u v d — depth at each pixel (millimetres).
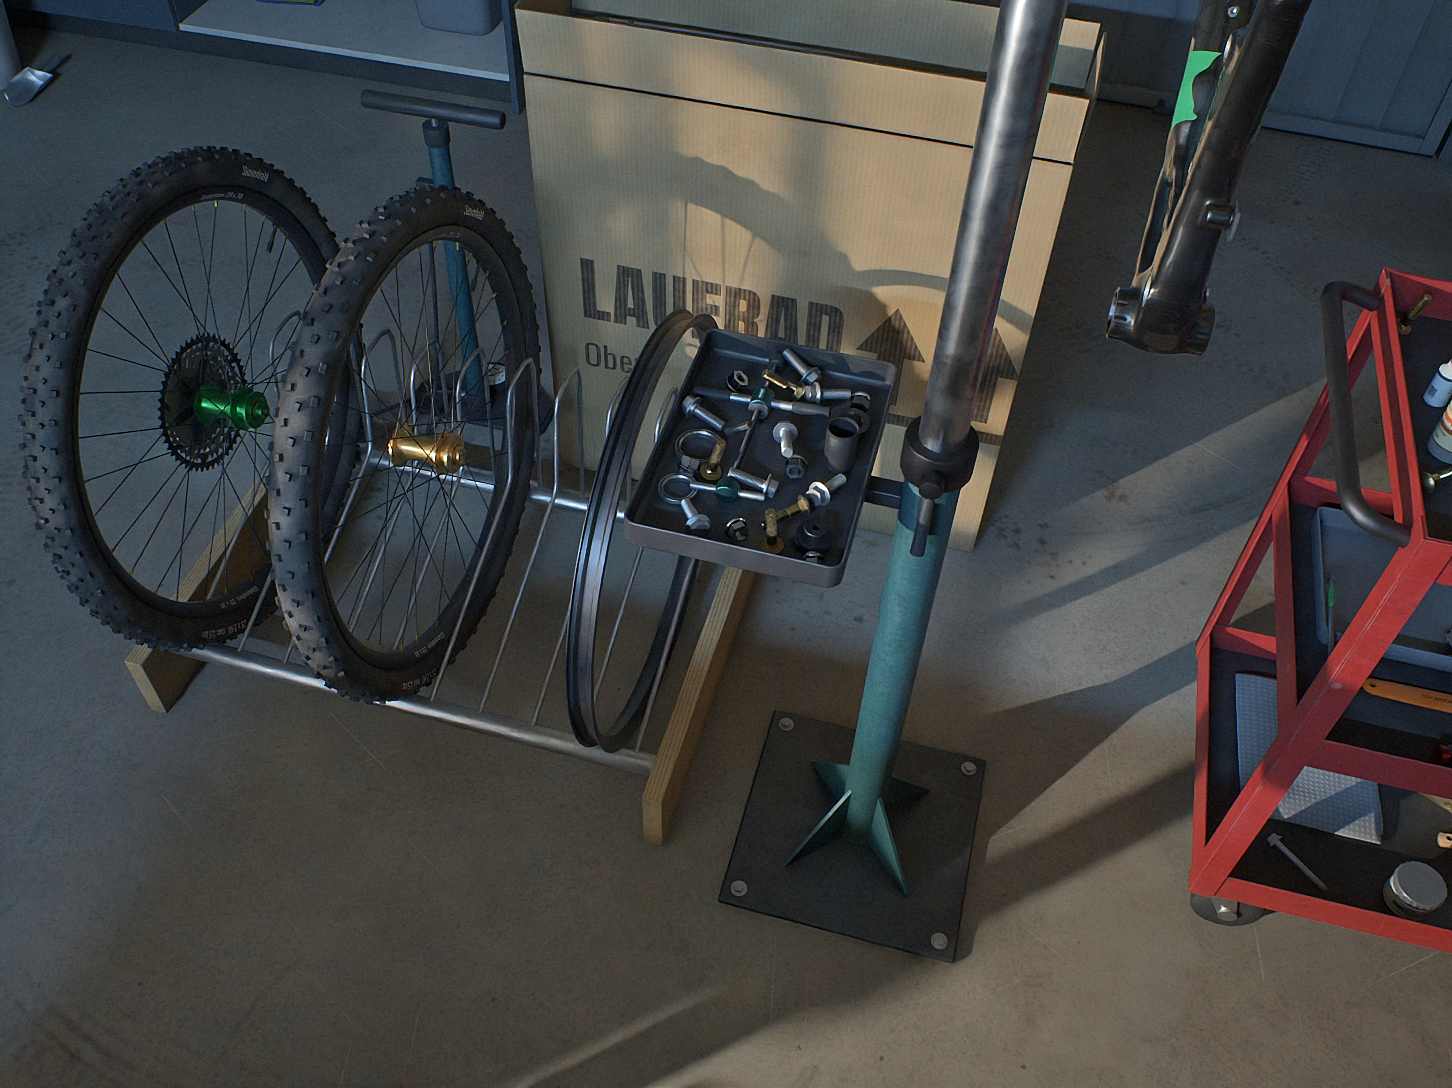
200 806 1853
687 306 1997
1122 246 2881
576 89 1764
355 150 3059
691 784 1904
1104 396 2528
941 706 2013
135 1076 1590
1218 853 1585
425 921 1745
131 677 2003
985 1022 1673
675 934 1744
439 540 2218
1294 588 1591
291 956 1704
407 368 2523
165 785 1874
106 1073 1591
